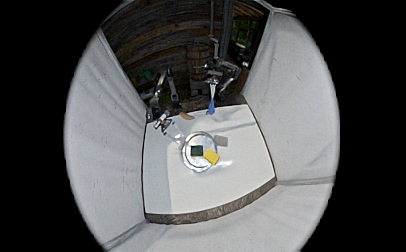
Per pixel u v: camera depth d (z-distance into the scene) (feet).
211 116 2.664
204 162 1.755
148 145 2.262
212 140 1.910
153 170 1.963
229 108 2.817
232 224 1.106
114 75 1.021
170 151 2.198
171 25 2.829
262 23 2.333
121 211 0.816
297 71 0.729
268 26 0.793
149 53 3.930
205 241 0.837
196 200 1.694
